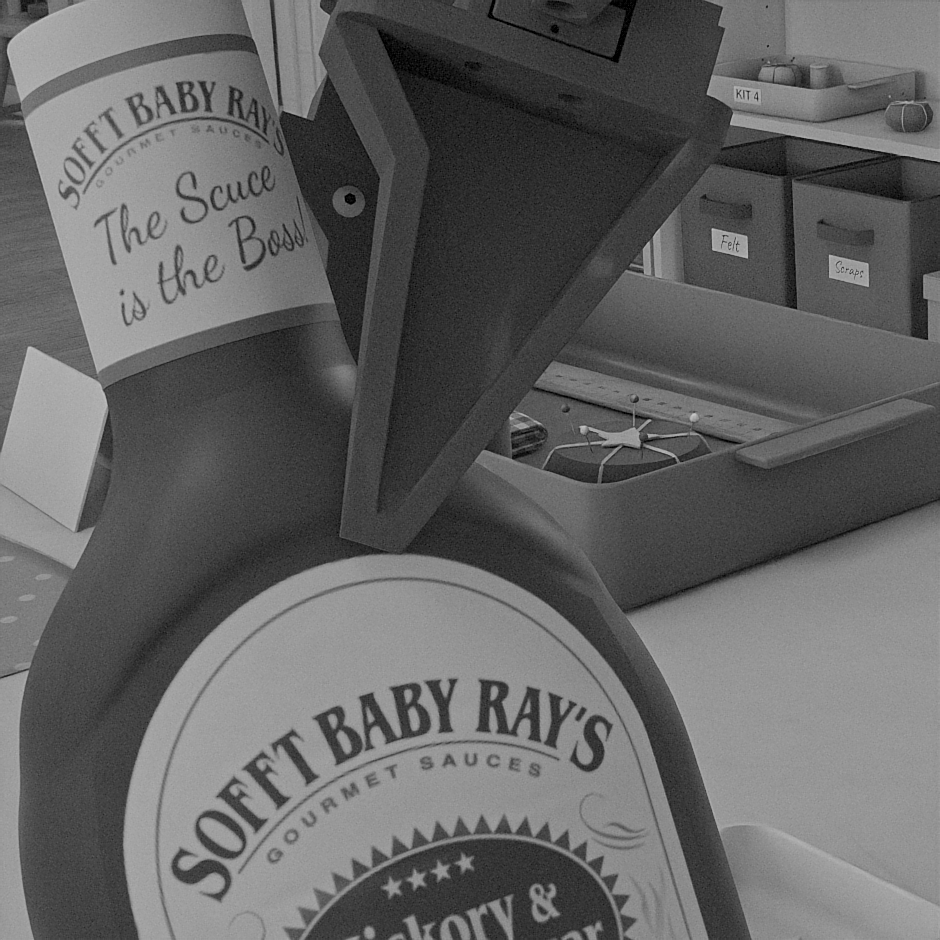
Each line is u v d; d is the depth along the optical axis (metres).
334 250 0.451
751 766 0.761
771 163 4.056
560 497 0.879
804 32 4.004
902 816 0.724
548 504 0.885
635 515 0.875
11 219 5.192
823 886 0.652
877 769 0.755
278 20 4.563
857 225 3.637
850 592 0.898
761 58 3.961
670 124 0.369
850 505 0.949
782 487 0.922
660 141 0.381
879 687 0.815
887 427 0.928
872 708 0.799
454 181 0.385
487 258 0.387
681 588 0.900
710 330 1.129
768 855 0.668
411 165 0.370
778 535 0.926
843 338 1.064
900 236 3.572
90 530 0.995
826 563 0.927
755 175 3.787
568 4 0.360
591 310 0.382
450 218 0.385
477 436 0.385
